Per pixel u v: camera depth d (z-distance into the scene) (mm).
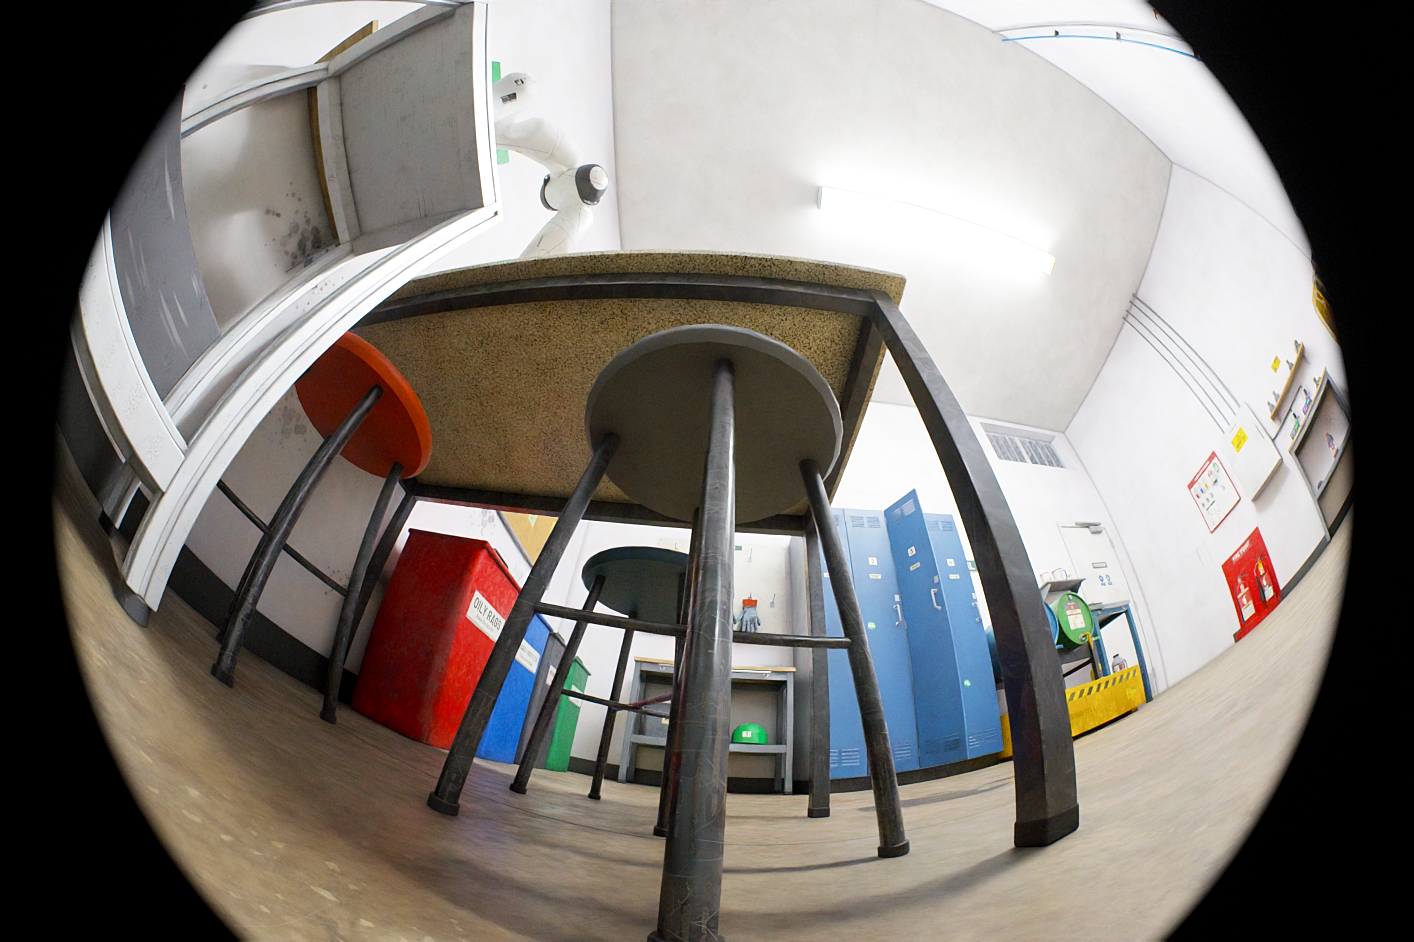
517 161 1359
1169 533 2174
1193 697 309
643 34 1740
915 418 4107
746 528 1015
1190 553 1826
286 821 52
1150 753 171
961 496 322
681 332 383
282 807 59
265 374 201
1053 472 3618
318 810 82
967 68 1517
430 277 596
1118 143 1313
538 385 789
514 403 829
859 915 103
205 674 115
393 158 417
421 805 192
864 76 1856
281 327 531
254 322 330
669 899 86
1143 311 2365
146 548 72
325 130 299
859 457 3677
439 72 313
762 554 2961
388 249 828
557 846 214
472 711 260
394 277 352
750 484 530
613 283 570
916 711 1769
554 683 601
